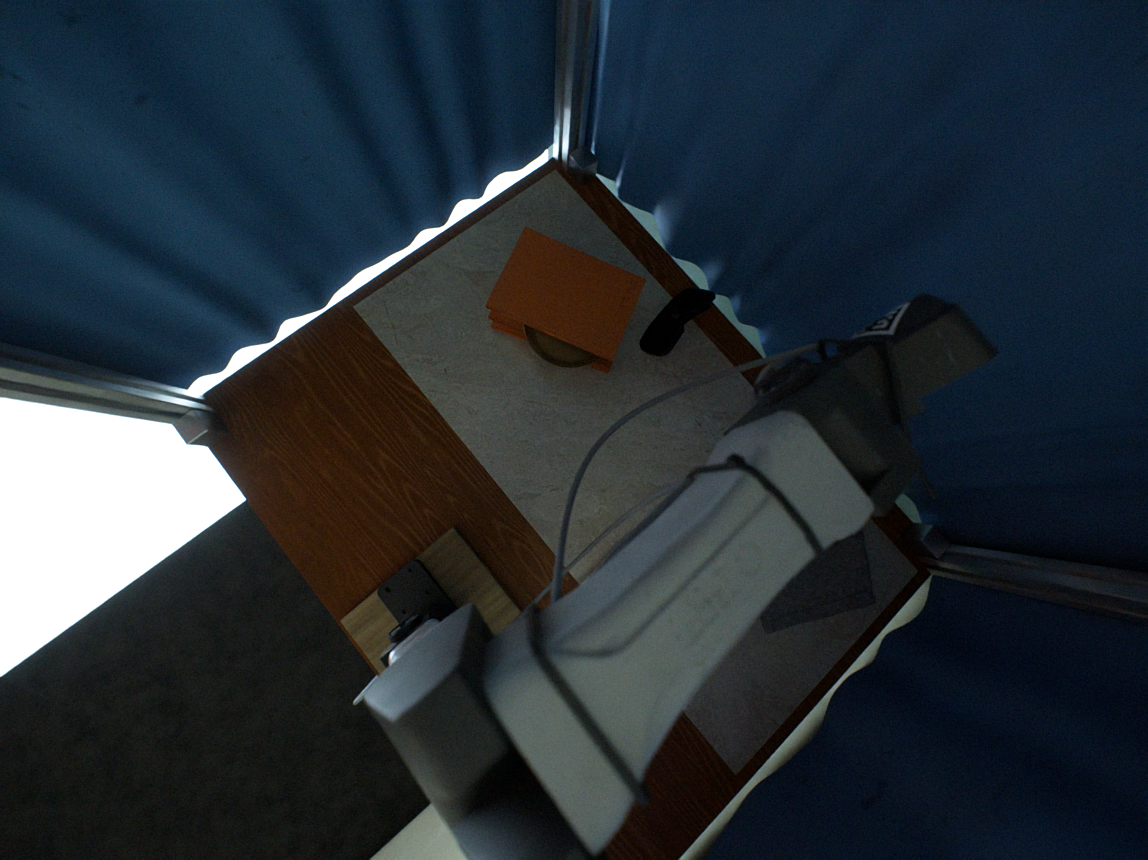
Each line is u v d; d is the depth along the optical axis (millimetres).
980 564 498
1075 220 272
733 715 525
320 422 551
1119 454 338
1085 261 281
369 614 503
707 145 454
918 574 579
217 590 1216
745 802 507
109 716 1139
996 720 404
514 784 147
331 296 578
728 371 280
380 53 373
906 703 469
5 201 281
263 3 291
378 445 552
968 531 528
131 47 270
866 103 324
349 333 575
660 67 440
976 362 194
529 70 500
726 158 451
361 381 565
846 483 166
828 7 303
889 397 213
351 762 1167
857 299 436
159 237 376
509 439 564
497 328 578
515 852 117
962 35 260
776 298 541
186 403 500
